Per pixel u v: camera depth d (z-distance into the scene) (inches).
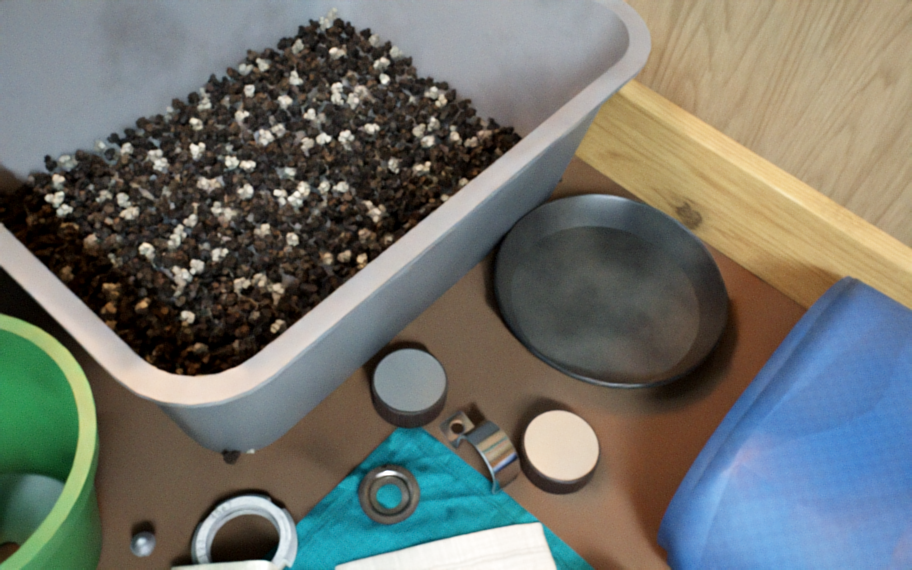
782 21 23.54
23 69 24.57
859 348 21.51
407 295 22.84
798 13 23.11
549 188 26.91
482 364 24.78
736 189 25.79
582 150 29.20
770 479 19.60
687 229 26.88
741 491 19.67
